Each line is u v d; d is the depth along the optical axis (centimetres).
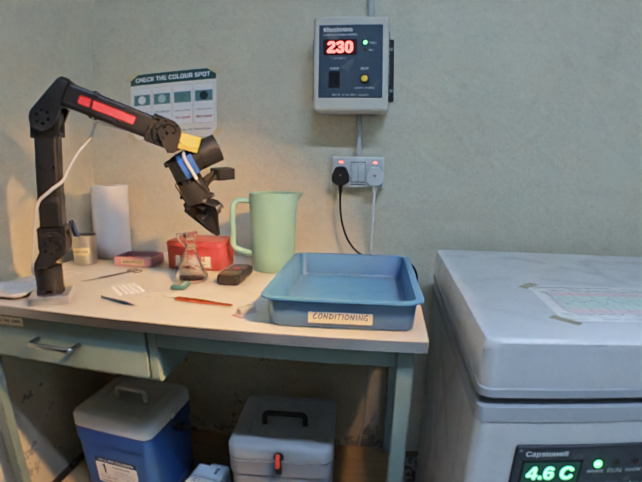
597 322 62.8
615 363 54.9
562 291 79.5
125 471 106.1
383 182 126.9
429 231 130.4
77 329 84.3
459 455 67.9
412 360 75.5
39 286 85.6
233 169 99.2
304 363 143.7
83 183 136.6
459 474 66.2
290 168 132.7
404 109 124.9
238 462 98.4
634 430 56.2
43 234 84.5
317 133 129.6
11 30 98.3
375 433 145.1
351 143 128.8
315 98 117.7
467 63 119.9
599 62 114.0
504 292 79.4
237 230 138.5
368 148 128.4
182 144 89.0
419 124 125.1
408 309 75.3
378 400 142.6
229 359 147.3
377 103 115.7
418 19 119.5
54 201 83.7
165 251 143.3
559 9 112.9
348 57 114.4
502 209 126.2
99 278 106.9
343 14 122.1
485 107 121.5
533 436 58.4
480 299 75.4
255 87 129.6
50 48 114.2
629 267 99.3
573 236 124.4
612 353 54.7
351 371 142.0
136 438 102.3
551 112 119.0
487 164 124.4
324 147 130.1
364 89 115.4
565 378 56.3
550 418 57.4
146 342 82.9
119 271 115.0
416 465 132.3
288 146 131.5
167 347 82.4
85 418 104.7
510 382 57.5
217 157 93.0
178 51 130.6
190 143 89.8
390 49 121.3
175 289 99.1
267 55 127.3
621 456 56.5
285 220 114.1
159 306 87.9
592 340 56.0
